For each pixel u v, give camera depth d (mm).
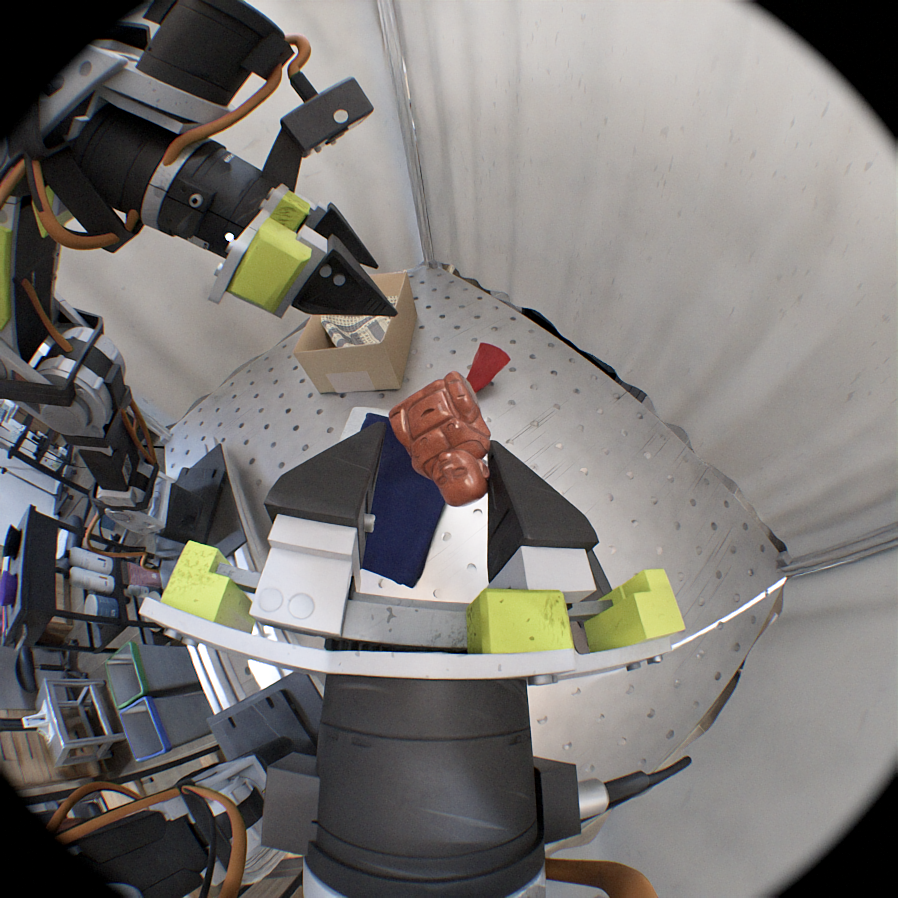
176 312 398
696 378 317
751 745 126
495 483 115
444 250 644
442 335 541
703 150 135
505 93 233
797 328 164
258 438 476
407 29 181
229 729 214
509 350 507
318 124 78
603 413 430
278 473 438
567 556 81
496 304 575
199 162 64
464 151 367
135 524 255
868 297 74
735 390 280
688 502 349
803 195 80
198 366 496
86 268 205
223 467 400
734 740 151
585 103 180
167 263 322
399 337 461
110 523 1301
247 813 96
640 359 398
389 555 352
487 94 243
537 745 238
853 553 149
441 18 141
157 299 351
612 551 346
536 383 467
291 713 231
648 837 105
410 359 519
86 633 948
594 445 407
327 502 73
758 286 178
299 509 69
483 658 51
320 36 155
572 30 101
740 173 121
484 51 177
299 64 52
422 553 342
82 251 182
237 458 462
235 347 544
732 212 159
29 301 51
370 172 440
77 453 1839
